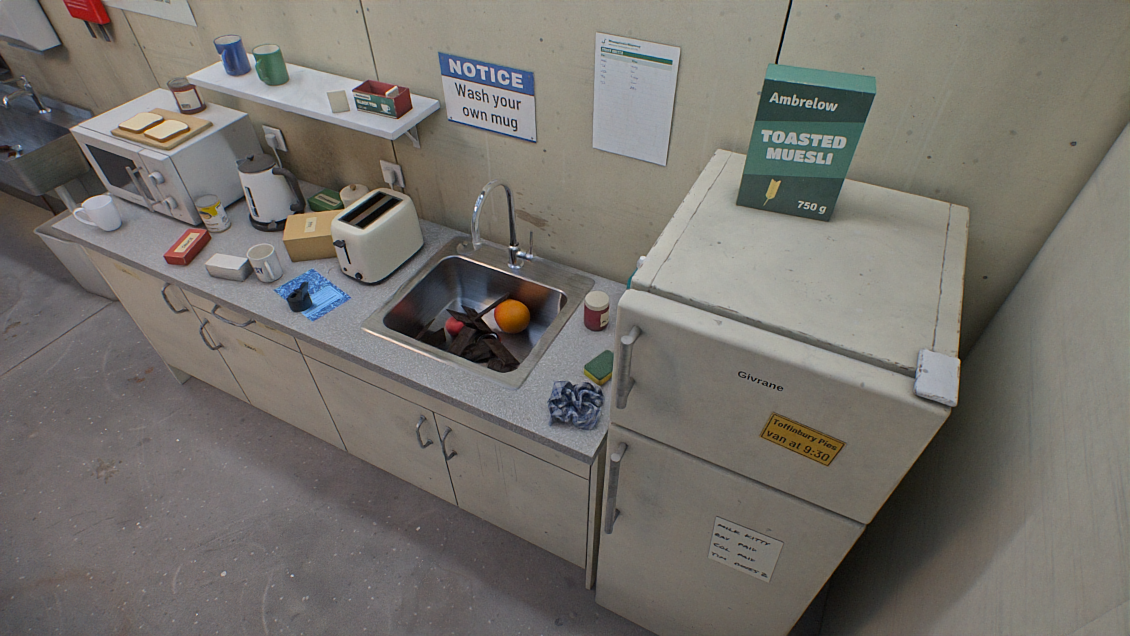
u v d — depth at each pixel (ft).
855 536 3.962
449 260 6.668
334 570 7.255
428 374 5.476
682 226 4.056
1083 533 2.597
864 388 3.146
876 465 3.458
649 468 4.550
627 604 6.442
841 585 6.515
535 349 5.678
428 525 7.654
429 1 5.229
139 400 9.029
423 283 6.425
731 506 4.382
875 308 3.505
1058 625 2.541
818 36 4.056
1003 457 3.655
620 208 5.732
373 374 6.011
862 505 3.733
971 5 3.590
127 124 6.687
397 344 5.732
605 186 5.646
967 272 4.625
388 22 5.564
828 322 3.425
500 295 6.711
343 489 8.005
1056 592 2.638
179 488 8.014
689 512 4.694
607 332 5.843
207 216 6.773
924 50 3.838
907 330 3.382
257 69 5.846
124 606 6.965
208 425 8.716
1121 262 3.096
